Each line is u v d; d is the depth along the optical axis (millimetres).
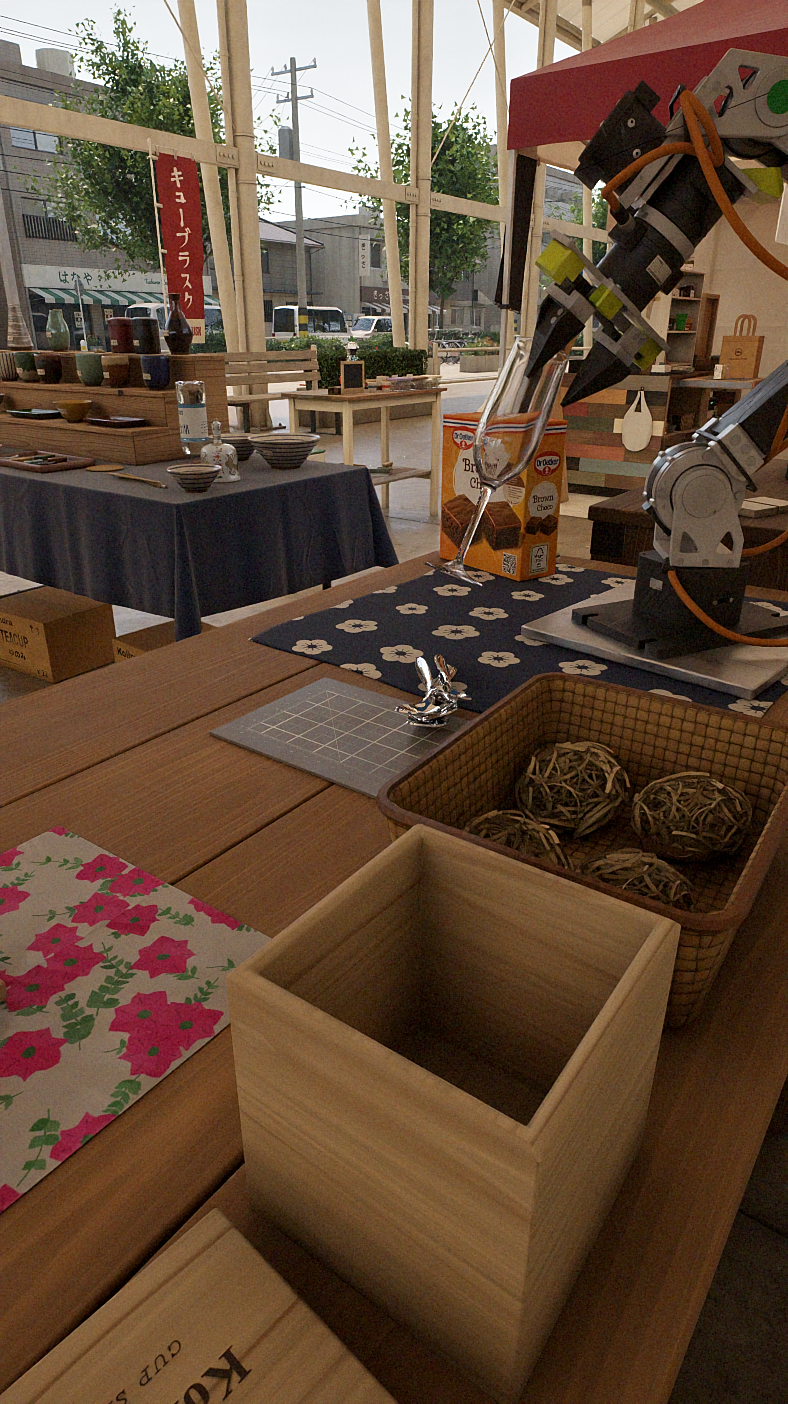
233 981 240
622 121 626
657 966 246
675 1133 310
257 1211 280
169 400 2135
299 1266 266
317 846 481
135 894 439
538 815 481
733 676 685
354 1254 251
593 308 676
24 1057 340
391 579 999
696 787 453
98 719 638
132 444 2086
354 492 2062
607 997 282
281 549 1896
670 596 764
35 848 478
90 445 2189
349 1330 249
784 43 3641
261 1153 264
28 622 2552
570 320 672
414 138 10195
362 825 502
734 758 482
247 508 1788
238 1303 240
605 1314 253
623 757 521
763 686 679
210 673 724
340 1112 229
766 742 470
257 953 248
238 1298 242
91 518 1811
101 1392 220
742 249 6663
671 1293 258
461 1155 203
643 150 632
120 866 462
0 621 2640
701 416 5711
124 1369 225
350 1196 241
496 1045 323
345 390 4115
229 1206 284
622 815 503
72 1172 295
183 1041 348
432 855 308
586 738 532
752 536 1001
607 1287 260
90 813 514
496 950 305
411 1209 224
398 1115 213
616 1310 254
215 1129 311
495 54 12413
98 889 443
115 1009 365
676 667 704
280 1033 234
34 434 2325
